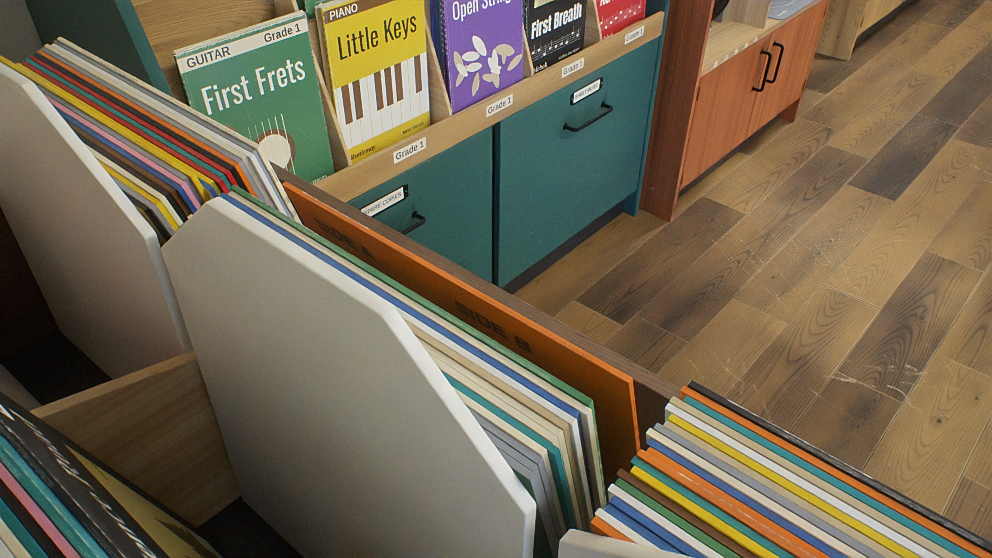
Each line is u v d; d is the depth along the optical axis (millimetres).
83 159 560
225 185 587
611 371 439
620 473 372
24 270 841
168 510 625
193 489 674
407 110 1513
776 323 2038
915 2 3941
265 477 639
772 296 2125
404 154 1475
